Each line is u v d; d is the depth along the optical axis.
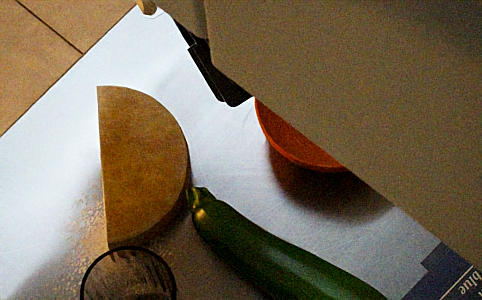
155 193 0.752
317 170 0.738
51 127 0.809
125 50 0.835
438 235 0.187
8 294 0.754
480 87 0.133
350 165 0.192
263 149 0.794
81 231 0.772
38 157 0.799
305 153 0.772
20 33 1.861
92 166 0.794
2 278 0.759
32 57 1.839
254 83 0.196
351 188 0.778
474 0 0.118
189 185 0.784
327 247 0.760
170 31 0.841
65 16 1.872
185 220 0.773
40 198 0.785
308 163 0.730
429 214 0.182
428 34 0.133
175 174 0.759
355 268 0.752
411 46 0.139
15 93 1.810
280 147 0.736
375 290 0.700
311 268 0.707
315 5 0.150
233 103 0.535
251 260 0.720
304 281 0.703
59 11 1.877
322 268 0.708
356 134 0.178
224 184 0.784
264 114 0.767
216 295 0.748
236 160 0.792
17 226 0.776
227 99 0.534
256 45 0.180
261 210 0.774
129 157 0.764
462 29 0.125
